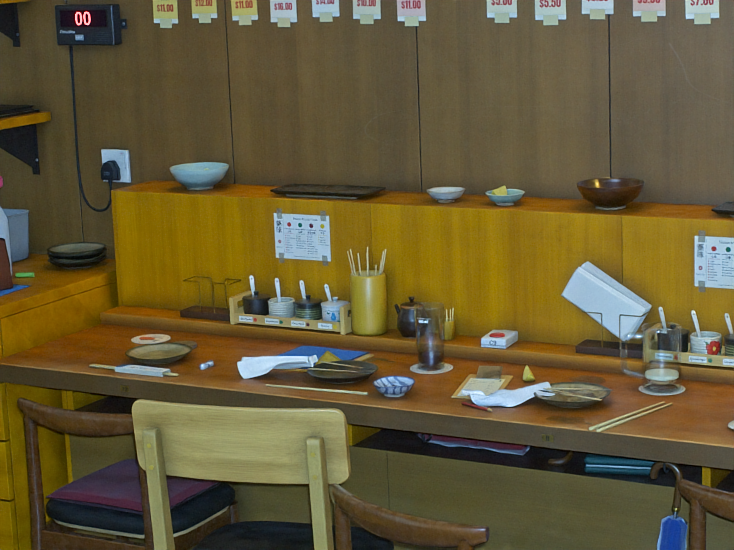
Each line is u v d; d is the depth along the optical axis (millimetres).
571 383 3577
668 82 3832
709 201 3839
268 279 4228
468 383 3665
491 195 3927
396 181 4215
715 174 3820
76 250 4591
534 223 3852
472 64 4056
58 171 4721
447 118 4115
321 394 3642
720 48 3760
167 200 4331
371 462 3884
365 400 3583
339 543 3185
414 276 4027
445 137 4127
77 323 4371
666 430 3292
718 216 3689
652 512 3571
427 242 3993
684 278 3705
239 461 3283
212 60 4408
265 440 3255
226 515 4025
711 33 3764
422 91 4133
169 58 4471
